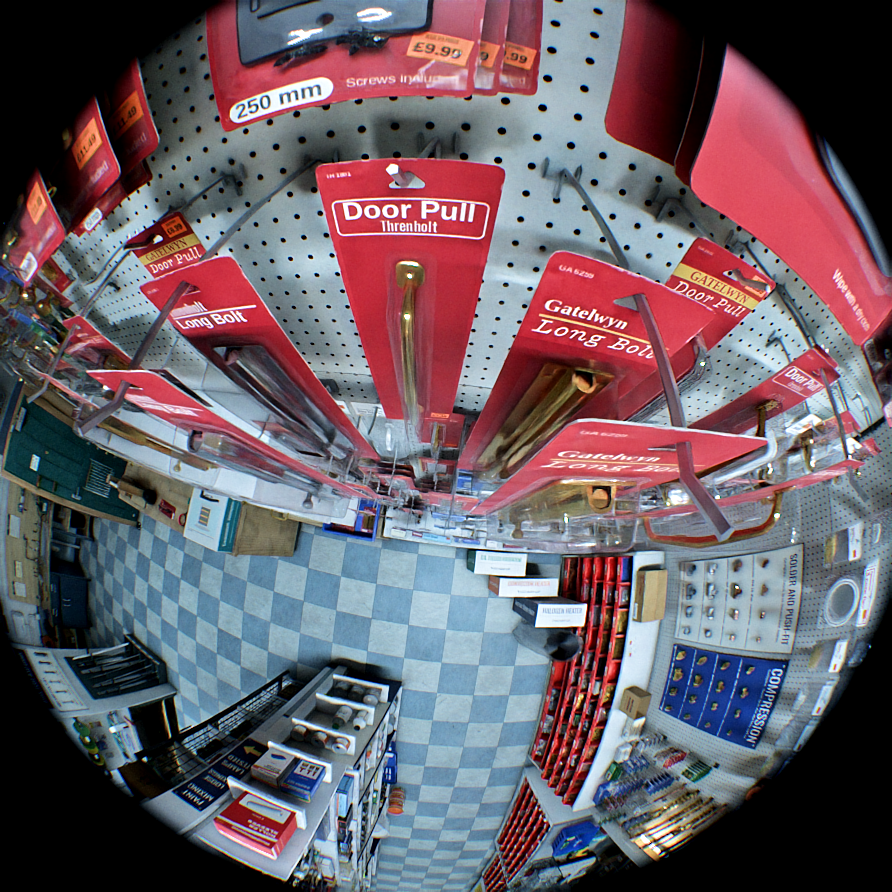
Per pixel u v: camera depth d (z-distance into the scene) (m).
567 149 0.130
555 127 0.116
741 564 0.733
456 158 0.154
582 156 0.132
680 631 0.963
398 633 1.957
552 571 2.161
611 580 1.533
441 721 1.623
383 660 1.856
